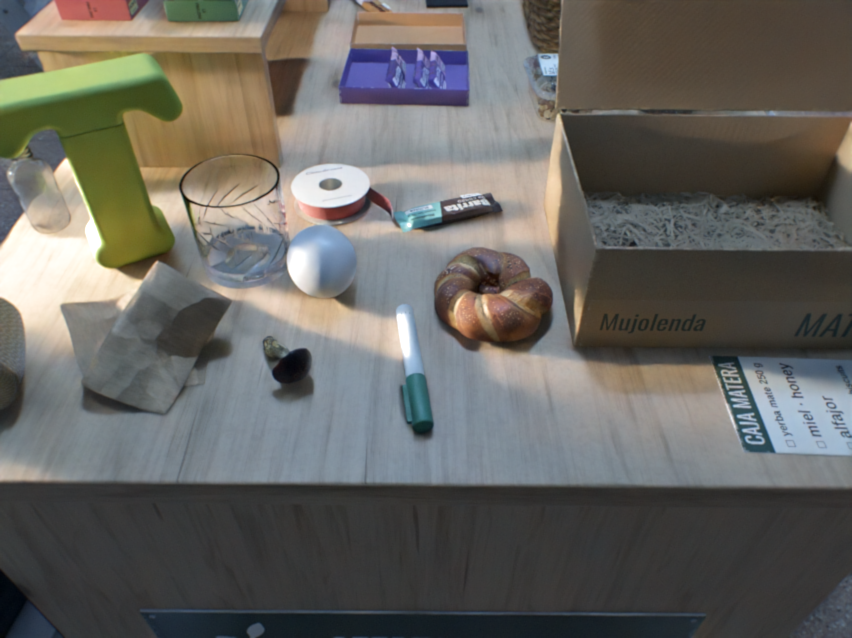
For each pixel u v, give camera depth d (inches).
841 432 20.65
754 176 28.34
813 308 21.91
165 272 21.46
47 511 22.65
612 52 25.85
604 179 28.47
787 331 22.64
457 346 23.25
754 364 22.67
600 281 21.16
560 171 25.71
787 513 22.52
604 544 24.05
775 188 28.74
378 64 39.65
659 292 21.47
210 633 29.46
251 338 23.46
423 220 27.80
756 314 22.10
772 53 25.85
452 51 39.11
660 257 20.49
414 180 30.83
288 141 33.31
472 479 19.42
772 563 25.00
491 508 22.39
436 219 27.96
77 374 22.20
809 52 25.84
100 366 20.84
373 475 19.49
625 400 21.57
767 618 28.44
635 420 21.00
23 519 23.02
